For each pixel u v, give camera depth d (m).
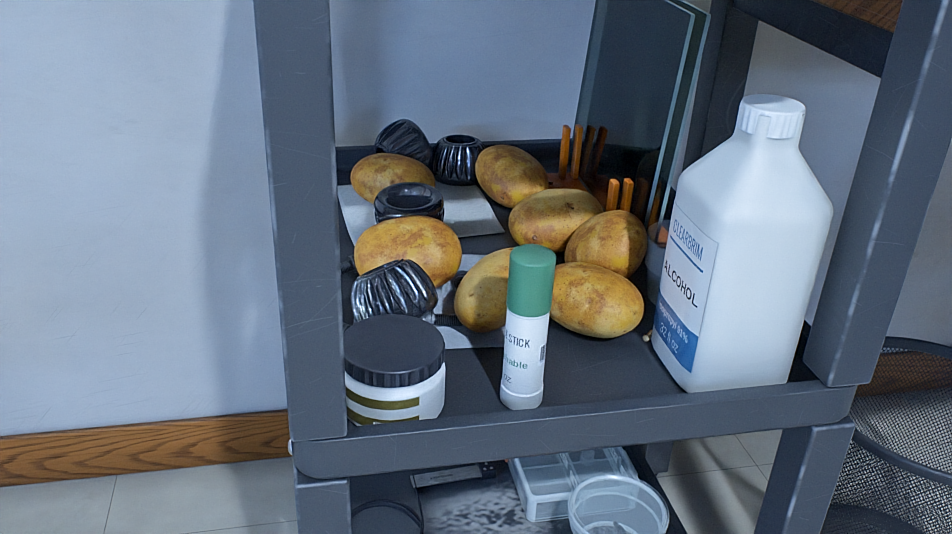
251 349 1.144
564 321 0.659
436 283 0.703
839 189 1.210
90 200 1.000
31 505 1.134
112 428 1.151
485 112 1.045
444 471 1.001
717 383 0.603
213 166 1.009
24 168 0.966
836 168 1.191
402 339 0.571
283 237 0.450
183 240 1.048
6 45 0.900
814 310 1.313
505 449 0.556
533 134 1.073
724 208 0.544
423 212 0.765
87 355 1.098
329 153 0.432
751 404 0.581
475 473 1.000
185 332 1.111
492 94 1.036
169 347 1.117
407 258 0.692
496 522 0.943
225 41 0.942
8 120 0.937
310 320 0.478
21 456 1.141
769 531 0.676
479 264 0.653
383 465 0.541
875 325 0.568
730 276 0.560
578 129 0.916
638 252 0.693
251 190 1.034
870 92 1.142
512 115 1.054
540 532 0.933
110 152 0.977
